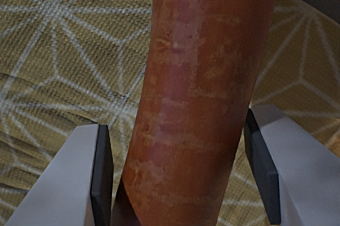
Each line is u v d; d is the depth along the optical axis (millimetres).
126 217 137
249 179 179
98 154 137
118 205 139
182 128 131
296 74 169
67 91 169
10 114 170
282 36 166
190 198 134
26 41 164
